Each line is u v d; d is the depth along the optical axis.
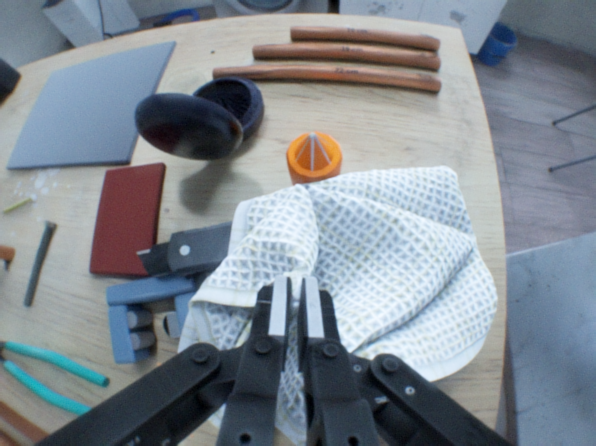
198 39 0.269
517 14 1.252
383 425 0.069
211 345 0.074
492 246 0.174
